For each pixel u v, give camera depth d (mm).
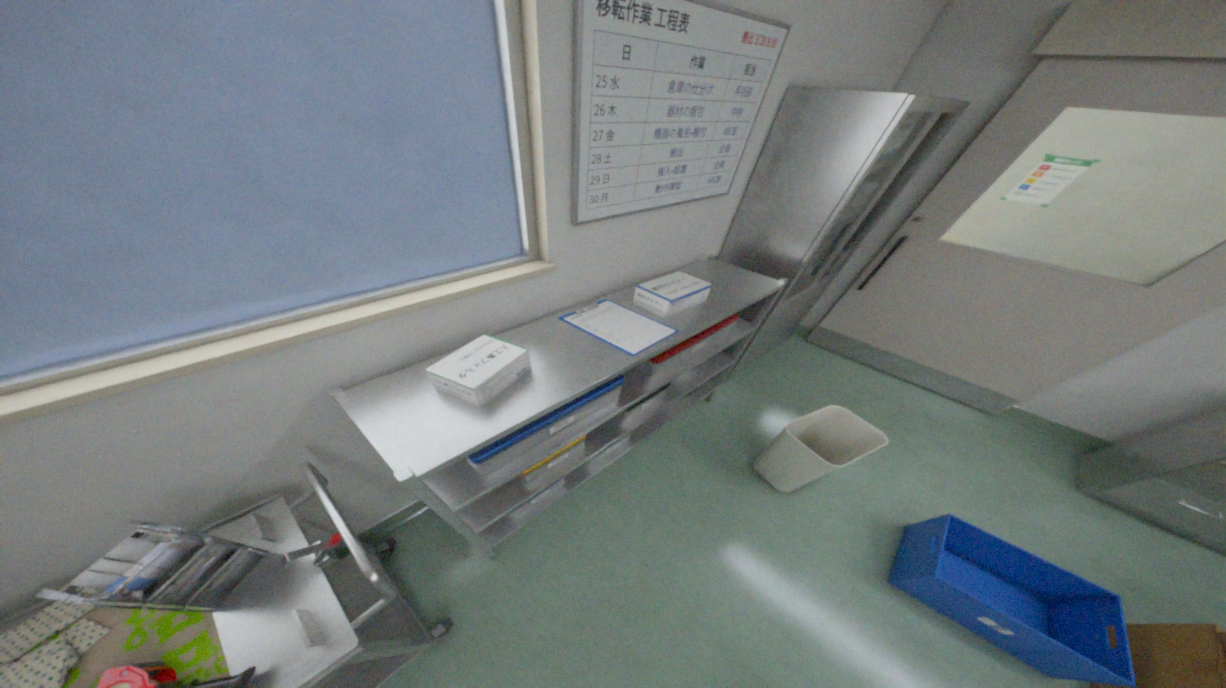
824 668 1260
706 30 881
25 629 675
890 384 2547
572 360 1010
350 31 568
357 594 1232
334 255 769
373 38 589
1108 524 1774
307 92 583
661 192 1189
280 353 761
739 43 975
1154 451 1752
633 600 1390
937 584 1327
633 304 1285
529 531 1575
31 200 486
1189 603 1504
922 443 2122
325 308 799
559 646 1264
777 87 1225
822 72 1335
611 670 1221
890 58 1596
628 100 874
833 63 1342
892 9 1350
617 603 1378
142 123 502
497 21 669
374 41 592
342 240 760
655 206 1217
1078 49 1388
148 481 765
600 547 1539
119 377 613
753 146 1373
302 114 596
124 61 461
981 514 1775
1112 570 1594
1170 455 1669
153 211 563
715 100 1063
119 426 663
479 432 789
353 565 1302
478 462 912
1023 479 1959
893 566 1541
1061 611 1400
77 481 680
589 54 742
